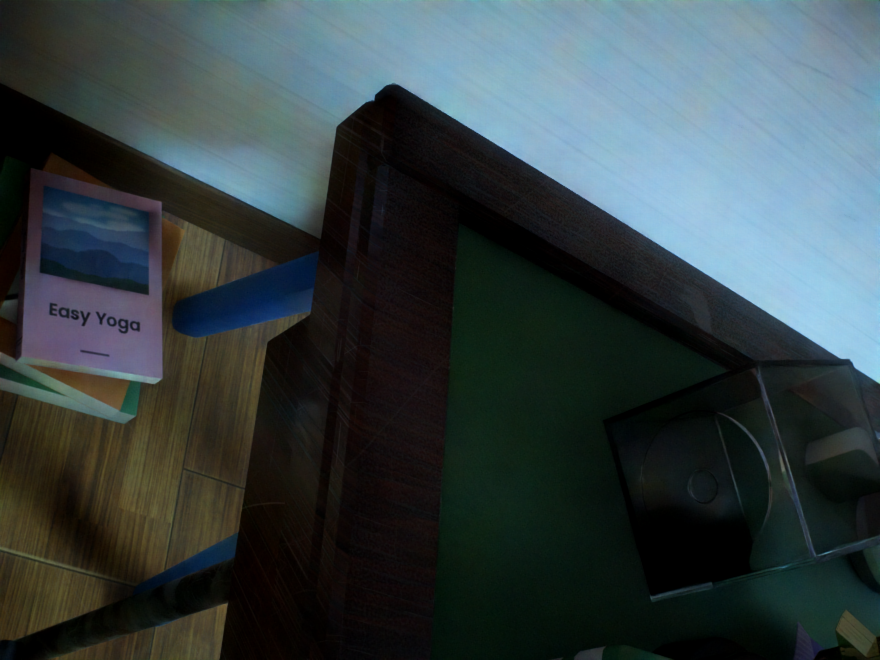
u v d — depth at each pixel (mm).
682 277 498
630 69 1024
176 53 1043
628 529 430
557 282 455
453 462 380
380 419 349
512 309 429
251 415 1254
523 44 1005
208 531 1165
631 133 1106
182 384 1208
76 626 723
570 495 414
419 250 388
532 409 417
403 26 994
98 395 1075
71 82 1088
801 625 488
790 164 1130
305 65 1048
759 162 1131
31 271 1053
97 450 1112
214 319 1175
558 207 453
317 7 980
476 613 363
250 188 1231
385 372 357
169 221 1272
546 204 448
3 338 1029
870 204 1180
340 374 364
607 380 454
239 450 1227
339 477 336
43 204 1087
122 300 1110
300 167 1191
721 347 503
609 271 461
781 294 1355
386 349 361
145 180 1217
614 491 432
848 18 945
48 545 1043
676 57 1005
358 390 349
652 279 481
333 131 1134
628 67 1022
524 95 1066
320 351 377
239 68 1057
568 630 388
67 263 1083
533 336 432
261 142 1157
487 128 1114
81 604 1044
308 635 321
